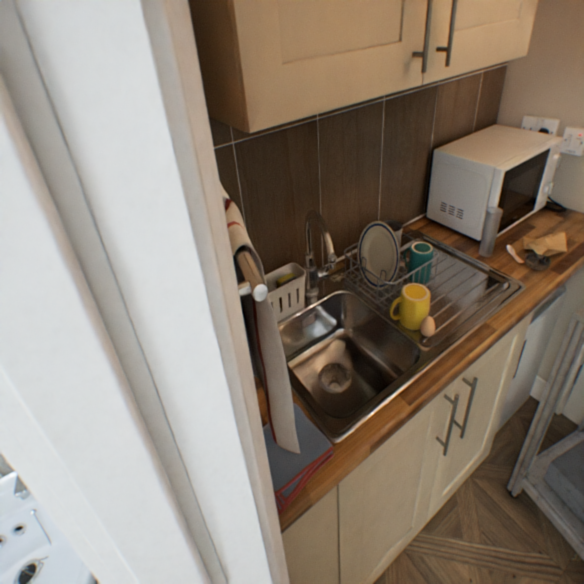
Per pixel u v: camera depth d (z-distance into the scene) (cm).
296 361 120.6
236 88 64.3
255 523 26.5
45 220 11.9
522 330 120.7
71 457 16.1
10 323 12.7
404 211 152.1
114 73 11.9
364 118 120.8
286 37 63.8
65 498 18.5
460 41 89.1
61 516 19.6
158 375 17.6
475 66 96.0
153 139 13.2
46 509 19.0
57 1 10.6
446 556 143.2
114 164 13.0
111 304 15.1
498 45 98.4
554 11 137.8
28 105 11.3
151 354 16.9
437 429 107.2
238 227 40.2
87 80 11.7
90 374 14.8
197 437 20.4
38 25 10.7
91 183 13.0
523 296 112.7
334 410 105.6
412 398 87.6
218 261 18.3
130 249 14.5
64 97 11.6
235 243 38.0
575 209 151.9
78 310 13.5
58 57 11.2
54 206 12.5
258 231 112.3
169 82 13.1
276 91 65.6
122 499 18.5
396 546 126.6
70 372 14.4
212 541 25.3
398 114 129.4
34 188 11.4
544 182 144.8
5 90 10.6
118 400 15.9
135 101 12.4
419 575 139.3
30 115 11.5
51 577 87.5
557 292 160.3
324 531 87.5
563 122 146.2
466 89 146.7
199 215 15.7
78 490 17.1
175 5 13.5
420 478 116.1
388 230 110.5
